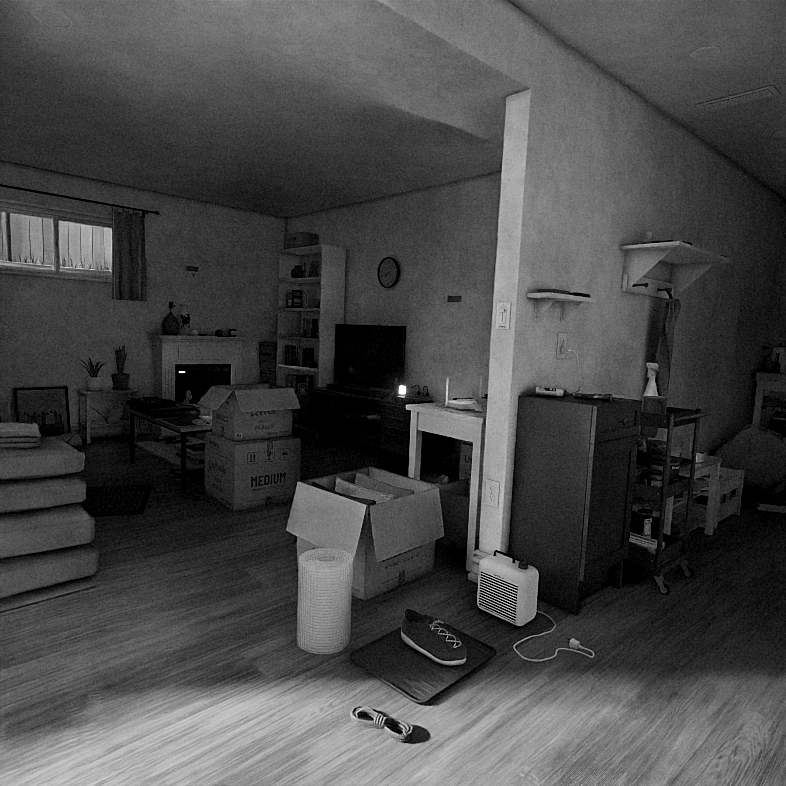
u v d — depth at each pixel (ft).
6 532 7.107
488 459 8.161
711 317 12.858
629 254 9.688
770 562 9.637
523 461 7.954
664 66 8.384
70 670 5.892
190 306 18.976
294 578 8.203
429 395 16.094
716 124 10.513
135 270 17.267
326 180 15.514
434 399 15.260
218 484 11.512
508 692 5.810
